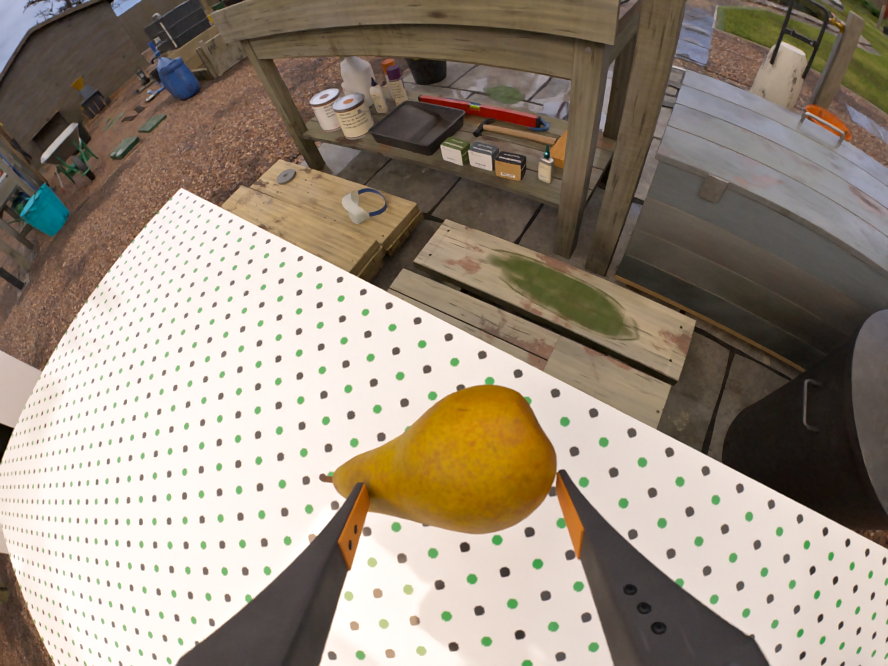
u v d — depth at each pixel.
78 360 0.453
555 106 1.753
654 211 0.846
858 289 0.565
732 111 0.751
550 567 0.251
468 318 1.113
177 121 2.827
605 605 0.093
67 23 3.521
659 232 0.891
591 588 0.109
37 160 4.585
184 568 0.284
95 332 0.473
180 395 0.382
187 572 0.282
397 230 1.294
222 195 1.903
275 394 0.362
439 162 1.293
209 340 0.412
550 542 0.261
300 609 0.092
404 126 1.389
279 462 0.327
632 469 0.275
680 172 0.707
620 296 1.061
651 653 0.065
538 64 0.720
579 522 0.126
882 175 0.581
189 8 3.252
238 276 0.454
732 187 0.642
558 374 0.986
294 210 1.363
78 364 0.449
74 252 2.142
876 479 0.326
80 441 0.377
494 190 1.505
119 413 0.387
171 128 2.770
